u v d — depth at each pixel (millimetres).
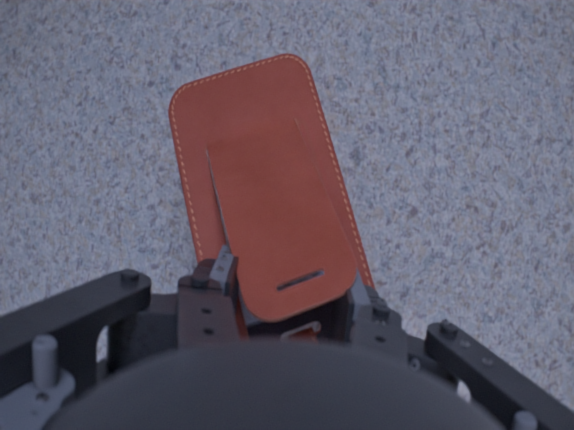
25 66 243
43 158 240
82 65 241
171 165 236
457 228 227
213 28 237
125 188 237
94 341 108
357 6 233
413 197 229
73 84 241
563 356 222
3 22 245
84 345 105
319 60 233
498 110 228
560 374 221
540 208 225
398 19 232
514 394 103
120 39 240
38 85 242
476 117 228
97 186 238
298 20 235
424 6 231
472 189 227
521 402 100
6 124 242
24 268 239
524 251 225
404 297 227
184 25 238
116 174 237
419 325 227
